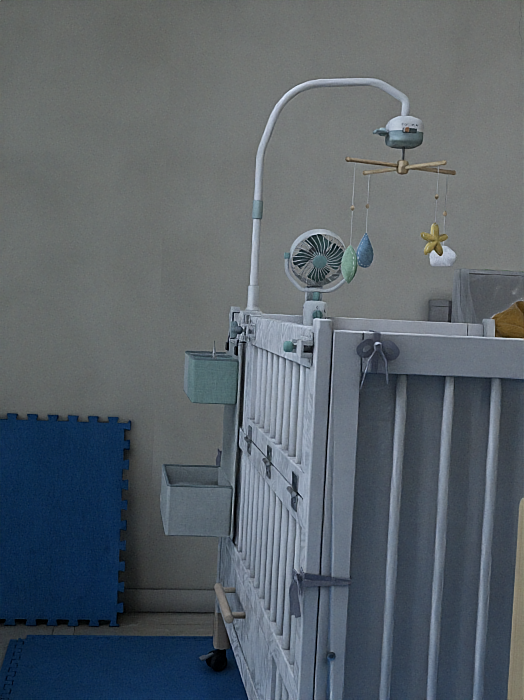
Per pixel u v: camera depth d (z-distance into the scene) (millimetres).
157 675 2773
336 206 3366
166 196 3296
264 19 3305
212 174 3311
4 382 3265
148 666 2836
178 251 3310
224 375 2472
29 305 3262
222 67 3297
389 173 3382
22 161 3236
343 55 3343
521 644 303
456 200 3414
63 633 3104
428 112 3387
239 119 3312
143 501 3339
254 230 2413
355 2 3338
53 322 3274
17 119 3227
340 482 1588
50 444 3262
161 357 3321
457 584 1648
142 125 3275
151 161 3285
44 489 3234
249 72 3308
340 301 3384
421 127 2414
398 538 1613
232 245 3331
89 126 3255
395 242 3396
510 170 3432
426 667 1649
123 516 3333
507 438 1646
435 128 3393
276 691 1827
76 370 3290
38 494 3229
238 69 3303
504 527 1653
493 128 3417
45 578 3186
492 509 1626
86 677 2733
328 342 1575
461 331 2877
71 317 3280
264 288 3351
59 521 3222
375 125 3368
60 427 3276
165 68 3275
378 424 1618
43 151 3242
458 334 2877
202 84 3292
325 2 3326
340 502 1590
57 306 3272
